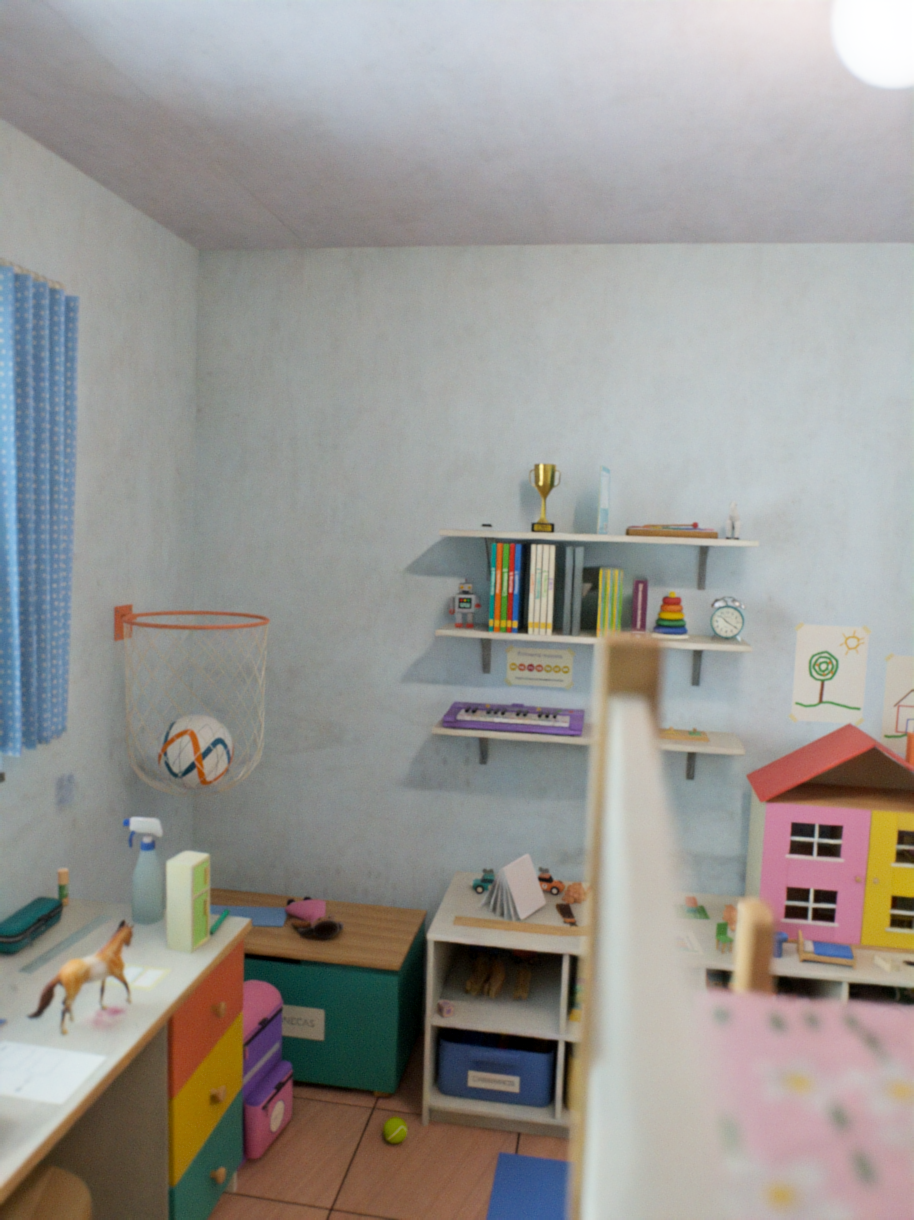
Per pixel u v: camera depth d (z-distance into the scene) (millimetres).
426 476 3047
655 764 466
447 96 1923
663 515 2934
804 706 2912
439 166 2308
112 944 1861
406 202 2579
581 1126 688
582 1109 687
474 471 3020
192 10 1616
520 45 1704
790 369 2836
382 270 3013
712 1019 596
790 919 2634
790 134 2039
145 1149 1987
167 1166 1985
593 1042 681
